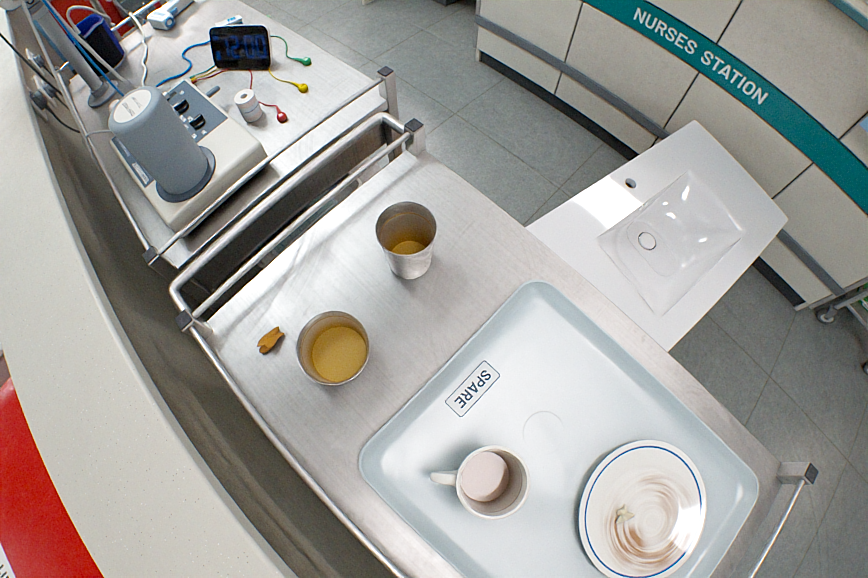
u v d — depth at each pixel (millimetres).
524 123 1775
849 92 752
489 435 479
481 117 1790
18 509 397
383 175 629
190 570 301
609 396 491
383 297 553
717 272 953
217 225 614
